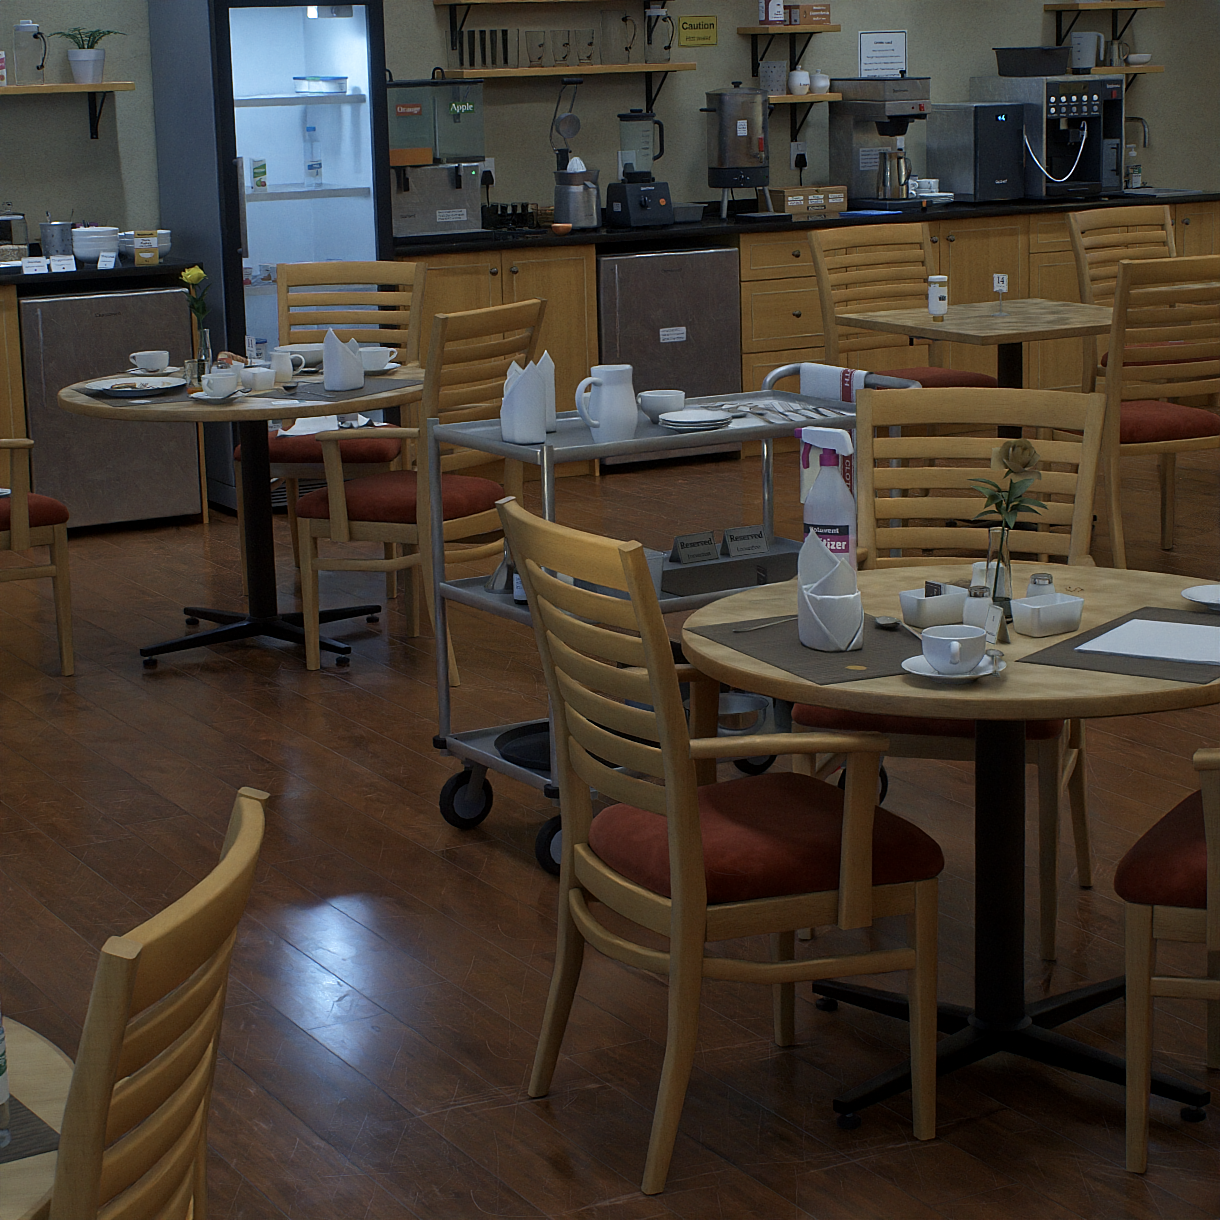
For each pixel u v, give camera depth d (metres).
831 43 11.398
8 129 9.824
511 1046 4.647
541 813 6.018
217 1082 4.523
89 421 9.417
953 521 9.283
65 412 9.371
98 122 9.921
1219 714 6.707
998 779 4.400
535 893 5.464
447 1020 4.777
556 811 6.031
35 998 4.942
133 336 9.442
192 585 8.617
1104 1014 4.722
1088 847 5.369
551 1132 4.282
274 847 5.820
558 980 4.390
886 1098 4.310
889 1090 4.311
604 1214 3.981
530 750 5.785
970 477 5.335
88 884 5.600
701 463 10.733
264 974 5.036
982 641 3.992
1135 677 4.009
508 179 10.795
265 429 7.655
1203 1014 4.709
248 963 5.098
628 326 10.430
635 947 4.100
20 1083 2.564
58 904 5.475
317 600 7.394
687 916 3.995
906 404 5.365
